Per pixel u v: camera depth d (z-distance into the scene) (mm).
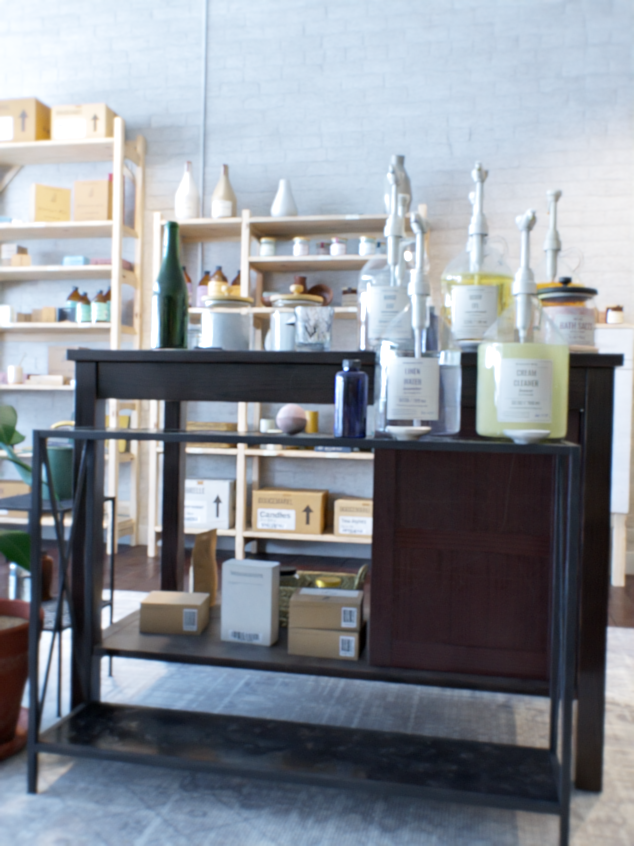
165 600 1927
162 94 4193
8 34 4372
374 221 3729
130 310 4250
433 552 1670
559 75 3783
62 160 4252
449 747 1538
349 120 3992
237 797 1523
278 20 4060
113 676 2180
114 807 1475
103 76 4261
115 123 3917
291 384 1687
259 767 1434
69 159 4232
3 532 1683
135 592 3159
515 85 3825
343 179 4004
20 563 1622
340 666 1688
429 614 1674
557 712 1483
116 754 1477
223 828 1410
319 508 3760
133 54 4223
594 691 1564
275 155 4073
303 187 4046
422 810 1489
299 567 3737
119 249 3935
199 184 4159
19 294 4383
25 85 4355
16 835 1372
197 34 4149
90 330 4171
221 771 1436
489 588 1648
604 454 1553
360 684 2161
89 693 1726
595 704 1564
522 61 3816
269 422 3925
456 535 1656
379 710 1977
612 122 3738
